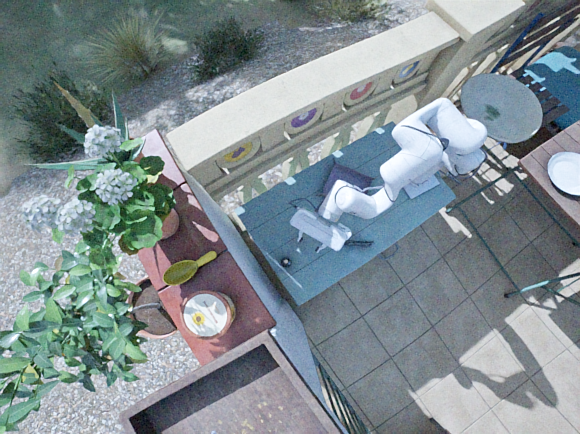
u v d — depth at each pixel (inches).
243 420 13.20
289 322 36.14
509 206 65.25
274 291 53.57
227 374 13.82
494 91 45.95
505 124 44.83
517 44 41.71
